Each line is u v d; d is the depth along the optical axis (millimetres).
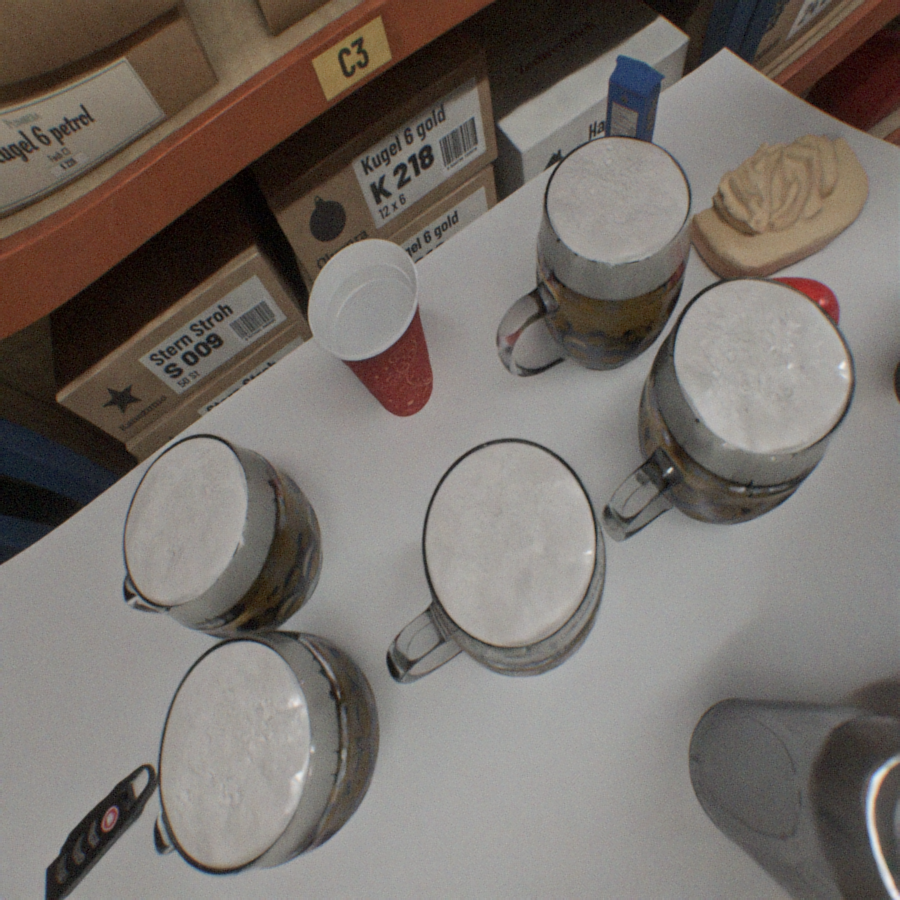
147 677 389
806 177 359
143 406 635
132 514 293
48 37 361
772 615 310
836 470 329
